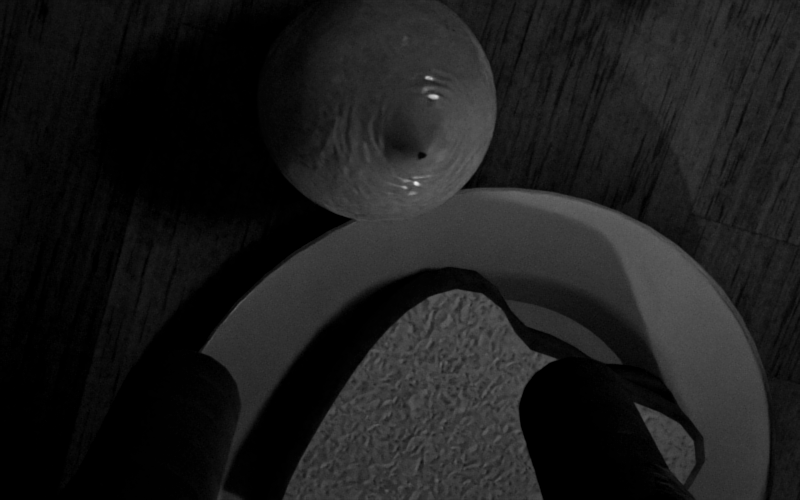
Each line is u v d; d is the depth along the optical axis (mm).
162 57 282
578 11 302
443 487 295
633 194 321
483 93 243
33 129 280
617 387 117
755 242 334
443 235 294
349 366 282
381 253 292
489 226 296
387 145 228
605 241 304
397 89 228
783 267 338
